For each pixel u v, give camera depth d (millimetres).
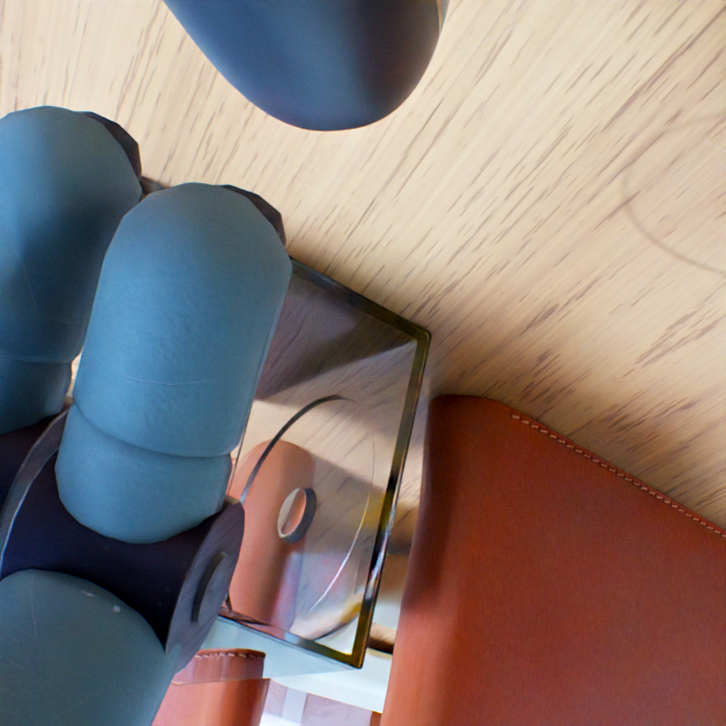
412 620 331
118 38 247
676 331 299
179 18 152
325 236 294
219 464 105
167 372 100
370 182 272
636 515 373
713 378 315
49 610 102
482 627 332
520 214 271
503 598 338
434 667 324
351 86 160
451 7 221
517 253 284
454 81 237
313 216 288
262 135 265
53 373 115
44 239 109
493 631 334
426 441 353
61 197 109
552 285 293
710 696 379
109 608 103
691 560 384
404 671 326
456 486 341
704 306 287
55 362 115
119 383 101
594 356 318
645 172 250
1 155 109
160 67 252
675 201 256
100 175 111
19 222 109
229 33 150
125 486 103
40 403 115
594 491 364
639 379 323
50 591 103
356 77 159
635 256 276
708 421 336
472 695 326
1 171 109
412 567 339
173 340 99
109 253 102
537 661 340
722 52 217
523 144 250
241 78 158
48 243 110
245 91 161
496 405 350
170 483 103
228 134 267
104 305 102
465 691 325
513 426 351
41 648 101
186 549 104
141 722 104
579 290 292
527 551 345
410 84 169
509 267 290
